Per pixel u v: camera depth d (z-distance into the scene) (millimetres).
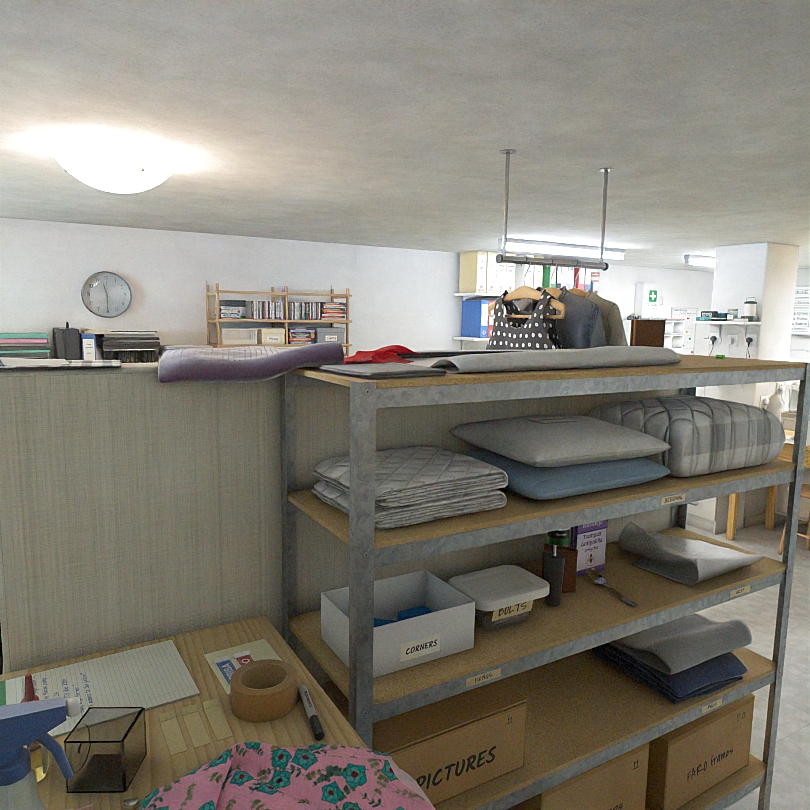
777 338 4647
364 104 1679
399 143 2056
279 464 1401
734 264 4667
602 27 1211
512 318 2346
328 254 4994
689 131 1871
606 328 2219
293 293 4546
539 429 1440
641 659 1698
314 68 1438
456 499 1240
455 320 5672
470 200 3050
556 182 2610
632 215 3413
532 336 2158
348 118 1802
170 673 1154
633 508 1436
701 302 7358
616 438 1450
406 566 1605
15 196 3153
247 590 1399
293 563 1439
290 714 1048
